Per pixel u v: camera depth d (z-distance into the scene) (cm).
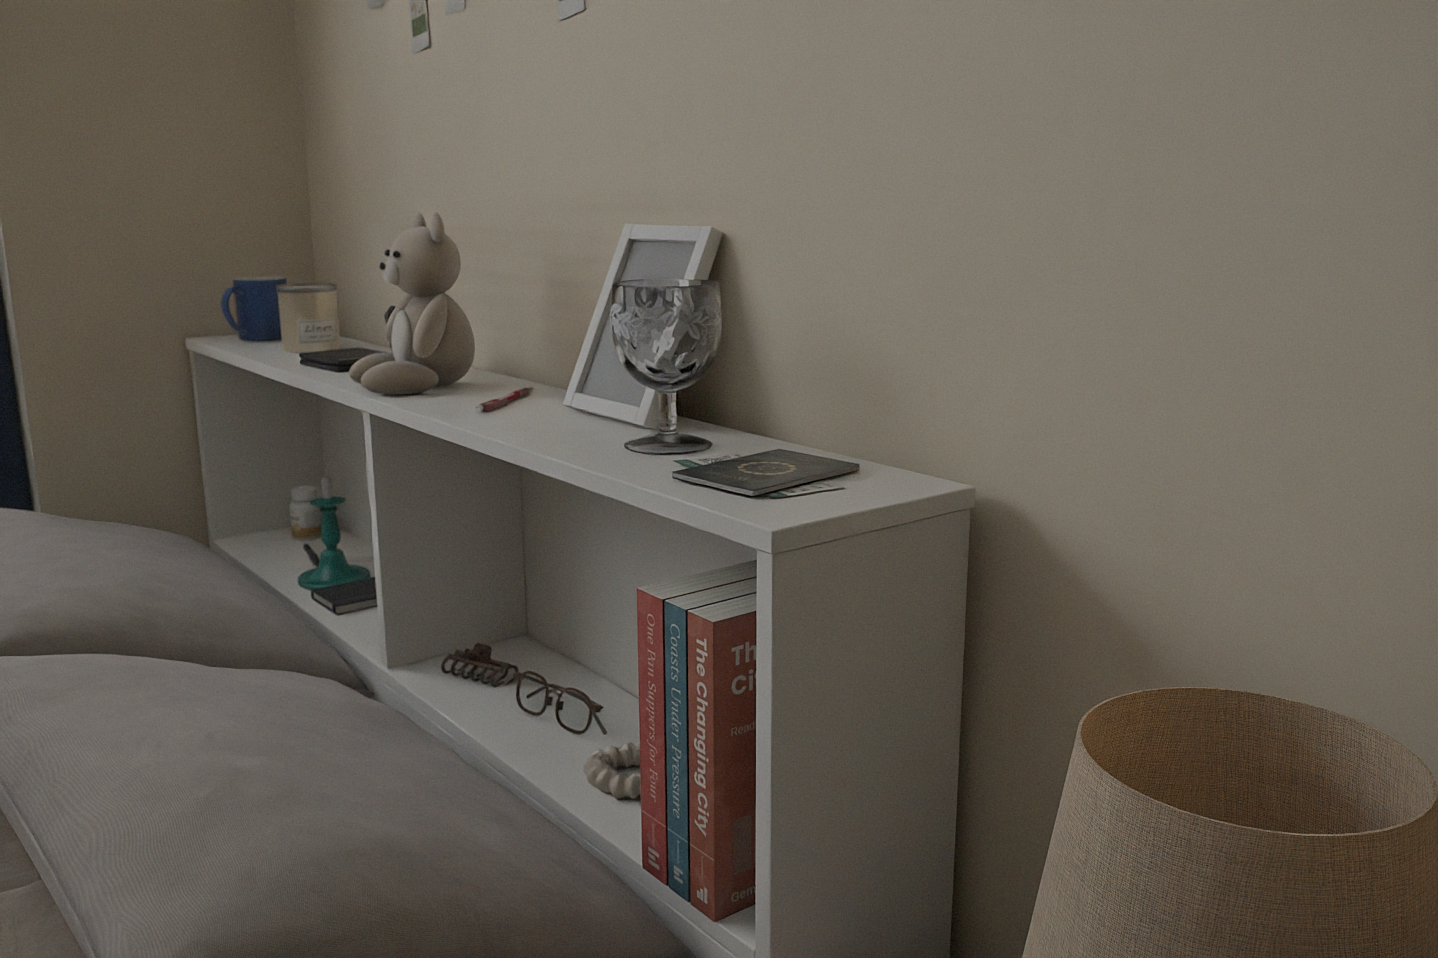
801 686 85.2
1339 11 68.5
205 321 195.1
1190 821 54.4
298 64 196.7
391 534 140.8
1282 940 53.1
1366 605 72.1
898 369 99.9
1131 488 83.8
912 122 94.8
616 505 133.3
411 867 84.7
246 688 112.4
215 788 86.7
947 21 90.6
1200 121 76.0
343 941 76.4
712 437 111.3
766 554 81.8
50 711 99.5
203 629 138.4
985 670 97.0
